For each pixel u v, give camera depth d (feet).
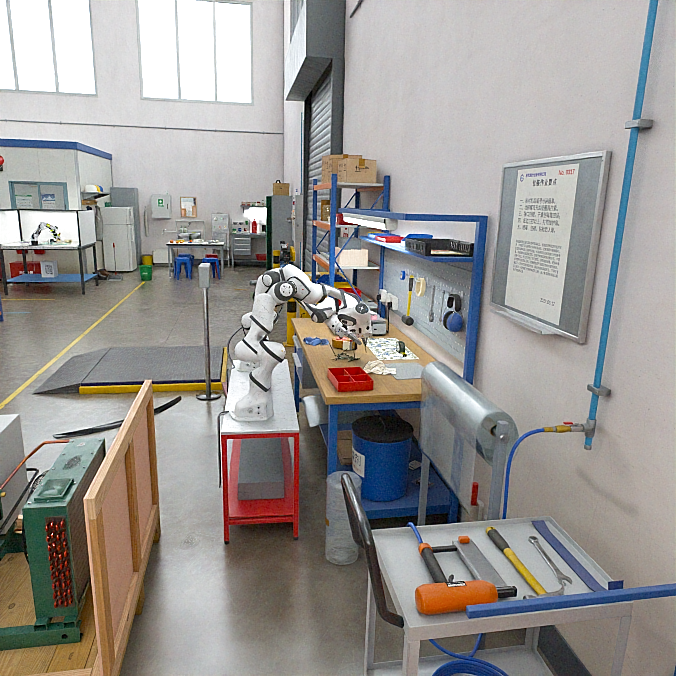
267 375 9.013
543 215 6.751
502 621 4.379
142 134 43.800
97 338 21.873
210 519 9.730
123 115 43.235
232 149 45.230
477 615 4.091
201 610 7.575
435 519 9.914
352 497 4.571
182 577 8.224
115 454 6.118
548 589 4.793
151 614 7.478
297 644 7.037
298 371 13.578
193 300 30.557
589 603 4.253
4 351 19.734
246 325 11.195
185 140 44.451
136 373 16.726
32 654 6.257
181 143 44.454
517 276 7.410
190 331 23.426
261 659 6.793
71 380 16.164
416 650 4.301
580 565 5.098
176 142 44.372
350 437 11.642
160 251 44.653
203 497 10.440
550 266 6.618
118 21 41.621
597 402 5.742
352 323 9.668
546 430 5.721
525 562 5.149
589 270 5.859
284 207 37.781
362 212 10.864
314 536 9.316
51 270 32.380
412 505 9.345
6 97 41.573
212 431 13.413
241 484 9.382
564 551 5.300
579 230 6.043
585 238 5.941
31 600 7.088
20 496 7.593
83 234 31.254
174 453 12.206
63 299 29.844
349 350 11.117
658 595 4.357
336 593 7.973
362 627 7.347
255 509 9.192
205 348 15.393
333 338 11.331
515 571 5.018
